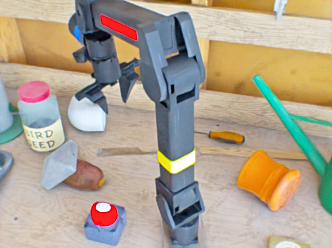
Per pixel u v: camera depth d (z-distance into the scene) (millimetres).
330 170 871
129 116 1169
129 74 912
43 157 1043
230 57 1140
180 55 625
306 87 1139
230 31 971
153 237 856
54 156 952
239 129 1121
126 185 967
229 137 1055
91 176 919
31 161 1032
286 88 1157
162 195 774
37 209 915
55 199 936
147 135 1105
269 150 1049
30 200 935
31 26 1245
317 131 1085
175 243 820
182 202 762
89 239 850
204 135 1103
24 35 1273
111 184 970
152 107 1177
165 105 685
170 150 684
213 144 1075
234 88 1201
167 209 761
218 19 960
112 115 1173
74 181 932
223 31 976
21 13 1090
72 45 1251
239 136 1056
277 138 1091
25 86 983
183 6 961
